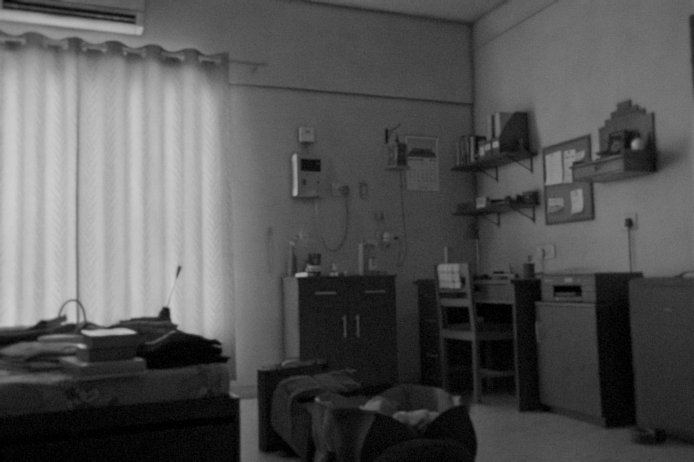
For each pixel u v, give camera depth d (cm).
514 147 463.4
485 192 517.2
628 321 350.9
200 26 455.7
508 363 473.7
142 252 422.8
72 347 237.8
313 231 476.9
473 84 533.4
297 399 284.3
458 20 529.0
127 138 425.5
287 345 453.0
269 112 471.7
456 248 519.0
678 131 353.9
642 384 328.7
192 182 430.7
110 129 415.3
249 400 443.5
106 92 418.4
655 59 368.1
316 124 484.1
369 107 500.8
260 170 466.0
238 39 464.9
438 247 513.2
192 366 217.8
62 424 197.7
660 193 364.3
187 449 210.1
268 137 470.0
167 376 211.4
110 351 205.4
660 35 365.2
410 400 270.5
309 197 477.8
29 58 401.6
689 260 347.2
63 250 407.1
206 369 216.3
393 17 511.3
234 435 217.0
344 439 220.6
